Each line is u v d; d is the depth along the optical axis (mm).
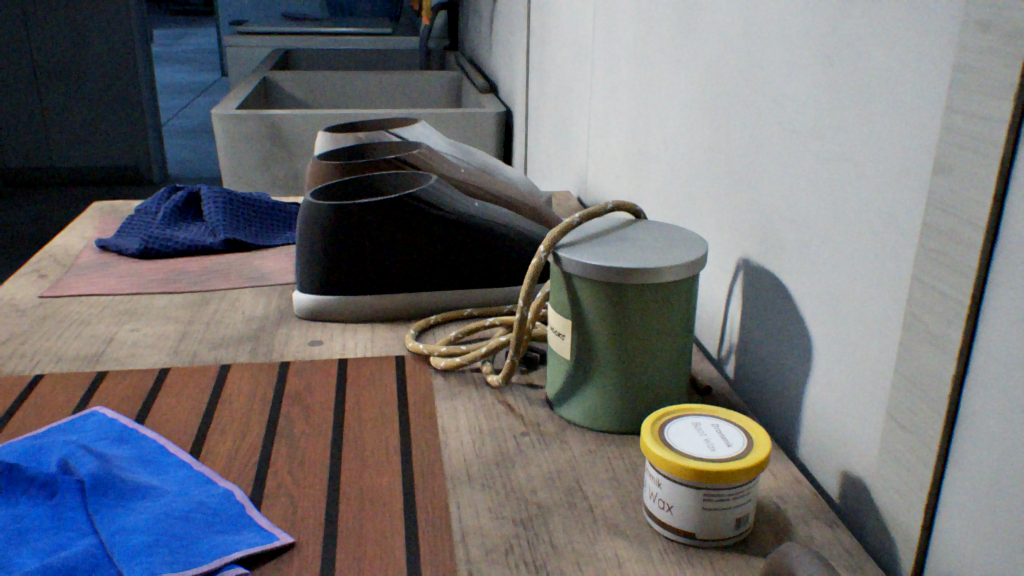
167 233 889
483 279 751
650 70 838
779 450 560
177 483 507
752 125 614
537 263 552
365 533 472
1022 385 364
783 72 564
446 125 1676
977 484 394
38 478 486
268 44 2711
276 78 2111
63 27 4216
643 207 877
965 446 401
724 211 670
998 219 373
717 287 690
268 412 594
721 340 686
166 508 470
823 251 521
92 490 467
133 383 630
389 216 707
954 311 397
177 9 15398
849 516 505
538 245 756
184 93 7327
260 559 451
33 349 682
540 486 518
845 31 488
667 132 795
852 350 494
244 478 519
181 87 7633
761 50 595
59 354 674
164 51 10184
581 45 1116
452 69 2429
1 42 4199
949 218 397
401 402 610
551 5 1295
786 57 559
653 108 833
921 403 424
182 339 703
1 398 607
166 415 588
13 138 4357
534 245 754
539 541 469
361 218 703
